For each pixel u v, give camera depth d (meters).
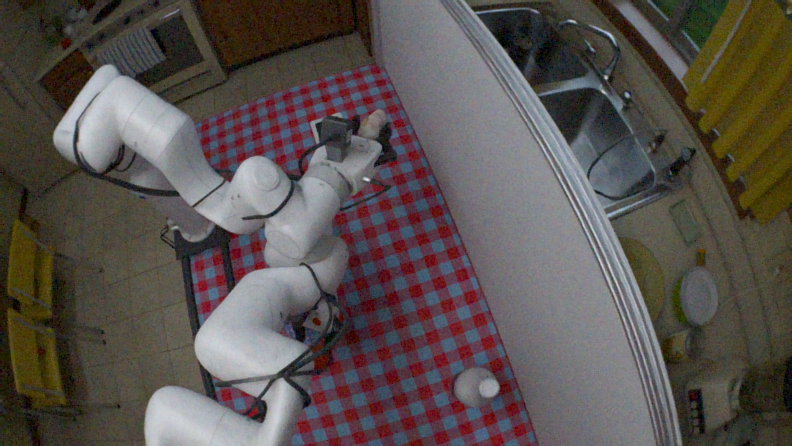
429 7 0.631
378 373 0.856
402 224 0.996
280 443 0.354
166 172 0.455
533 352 0.682
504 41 1.275
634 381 0.354
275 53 2.302
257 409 0.803
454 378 0.767
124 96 0.394
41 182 1.887
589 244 0.372
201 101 2.201
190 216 0.881
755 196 0.557
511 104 0.487
